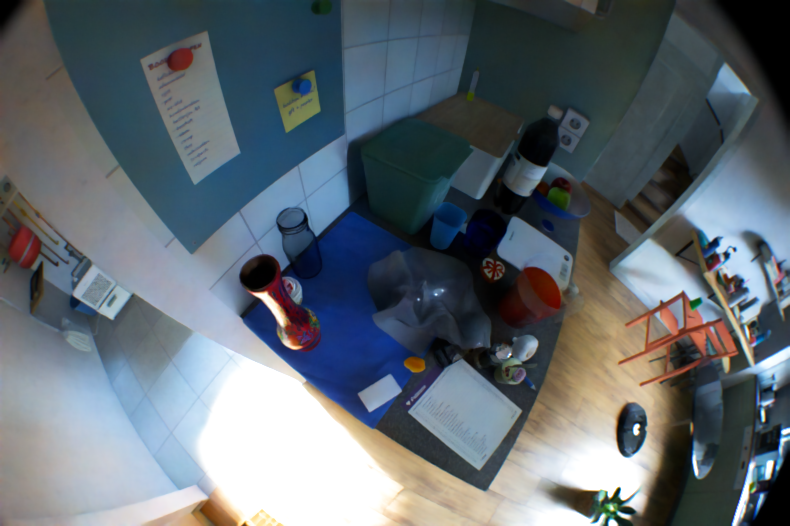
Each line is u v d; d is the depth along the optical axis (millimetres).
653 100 977
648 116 1142
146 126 158
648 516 575
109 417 870
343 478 1048
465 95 718
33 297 663
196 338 1354
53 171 94
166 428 1069
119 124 131
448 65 582
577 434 1095
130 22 68
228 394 1217
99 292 1147
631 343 1362
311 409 1215
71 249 1123
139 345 1291
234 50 178
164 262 283
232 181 303
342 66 318
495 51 547
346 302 520
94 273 1064
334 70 312
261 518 808
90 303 1095
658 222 1104
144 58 108
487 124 613
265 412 1190
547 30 381
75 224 142
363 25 283
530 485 980
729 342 394
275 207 419
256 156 312
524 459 1064
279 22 188
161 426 1069
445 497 993
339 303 519
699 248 723
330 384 442
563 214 573
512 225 614
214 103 208
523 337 446
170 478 919
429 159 443
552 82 512
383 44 348
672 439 880
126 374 1183
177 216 256
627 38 218
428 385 447
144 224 223
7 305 409
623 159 1703
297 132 346
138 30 81
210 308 416
